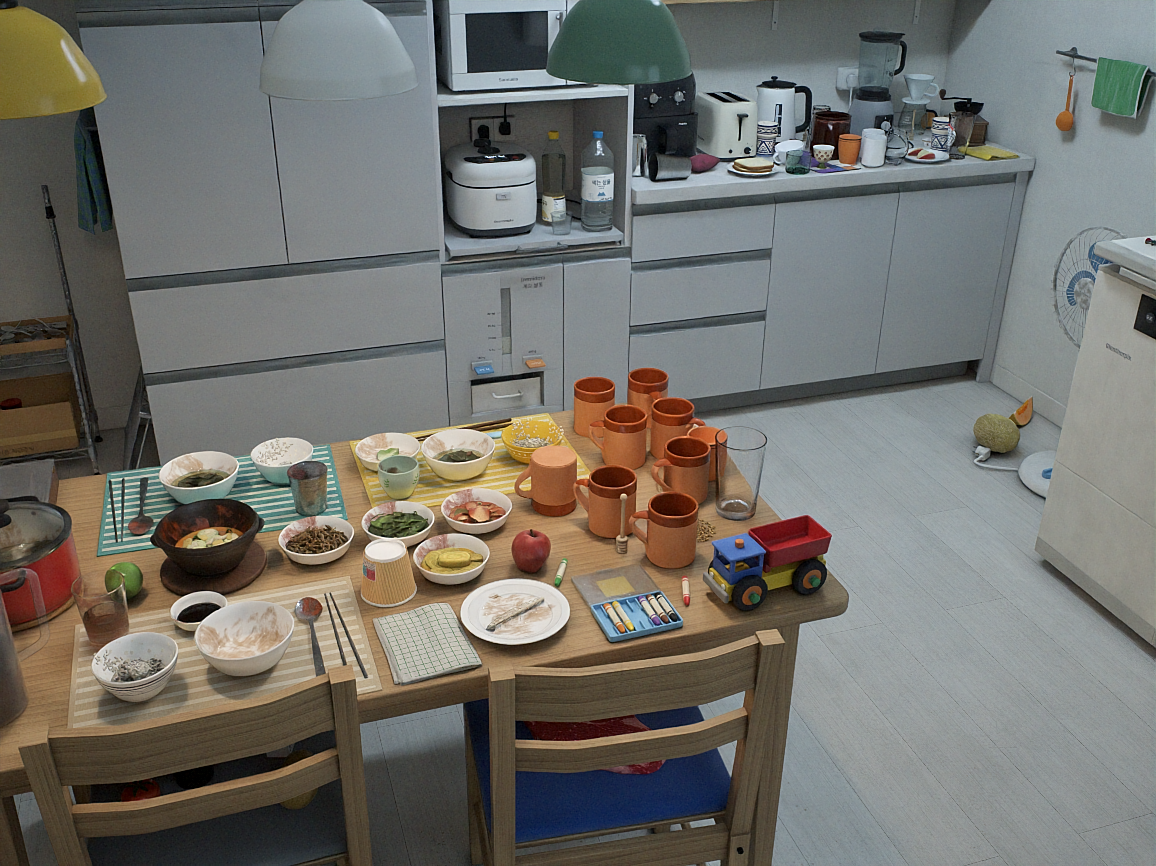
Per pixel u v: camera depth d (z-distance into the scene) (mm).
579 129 3919
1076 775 2500
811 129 3893
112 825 1501
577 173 4008
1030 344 4106
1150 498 2788
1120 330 2806
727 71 4084
